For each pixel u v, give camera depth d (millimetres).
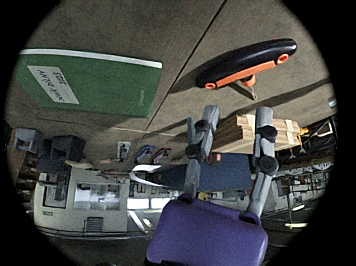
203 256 67
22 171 2493
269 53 132
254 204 86
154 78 188
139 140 501
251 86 205
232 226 71
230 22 128
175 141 513
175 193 1428
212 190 1061
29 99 247
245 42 148
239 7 114
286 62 170
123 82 195
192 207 86
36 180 2866
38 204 4783
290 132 334
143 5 115
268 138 102
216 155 556
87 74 178
